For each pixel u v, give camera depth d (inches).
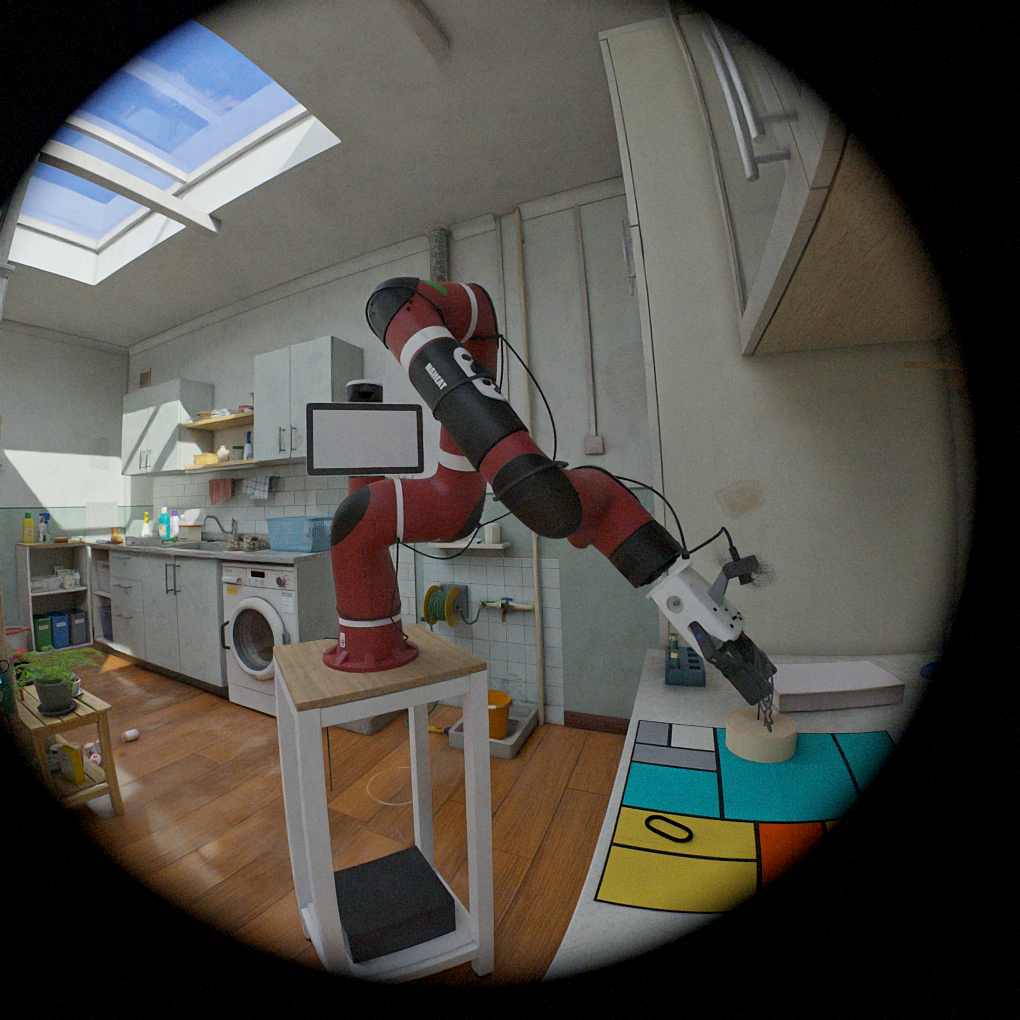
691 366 33.96
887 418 27.76
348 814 61.30
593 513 21.56
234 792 65.42
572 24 51.48
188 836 53.77
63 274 105.51
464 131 72.13
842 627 28.46
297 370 106.63
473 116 68.80
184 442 129.68
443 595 92.61
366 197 89.00
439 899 35.68
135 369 163.57
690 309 34.10
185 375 147.39
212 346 141.27
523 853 52.58
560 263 91.21
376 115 67.66
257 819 59.18
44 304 119.51
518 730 80.20
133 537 120.44
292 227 97.66
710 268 33.47
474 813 34.57
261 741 82.21
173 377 150.75
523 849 53.32
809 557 29.77
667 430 34.59
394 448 39.26
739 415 32.32
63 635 129.97
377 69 58.74
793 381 30.70
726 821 14.37
